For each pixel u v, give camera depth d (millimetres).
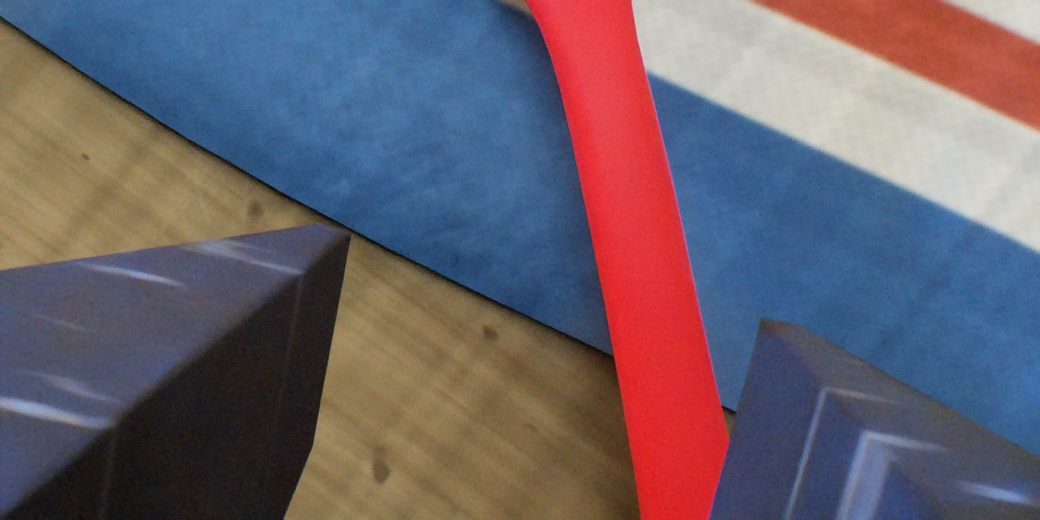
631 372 145
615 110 146
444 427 155
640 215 145
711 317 155
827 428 65
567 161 156
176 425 55
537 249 155
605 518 155
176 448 56
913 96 157
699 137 156
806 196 156
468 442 155
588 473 155
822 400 66
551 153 156
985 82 158
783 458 69
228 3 156
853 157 157
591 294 155
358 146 155
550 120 156
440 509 154
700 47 157
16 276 60
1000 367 155
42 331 55
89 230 155
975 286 156
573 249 155
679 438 145
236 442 64
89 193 156
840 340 155
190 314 60
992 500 56
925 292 156
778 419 71
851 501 61
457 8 157
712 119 156
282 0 156
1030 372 155
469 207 155
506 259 155
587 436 155
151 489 54
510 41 157
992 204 157
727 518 75
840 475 62
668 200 145
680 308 145
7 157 156
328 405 155
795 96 157
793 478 67
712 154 156
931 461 59
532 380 155
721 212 156
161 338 57
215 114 155
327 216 155
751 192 156
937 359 155
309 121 155
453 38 156
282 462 74
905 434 61
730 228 156
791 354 70
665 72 157
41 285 60
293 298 68
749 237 156
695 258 155
